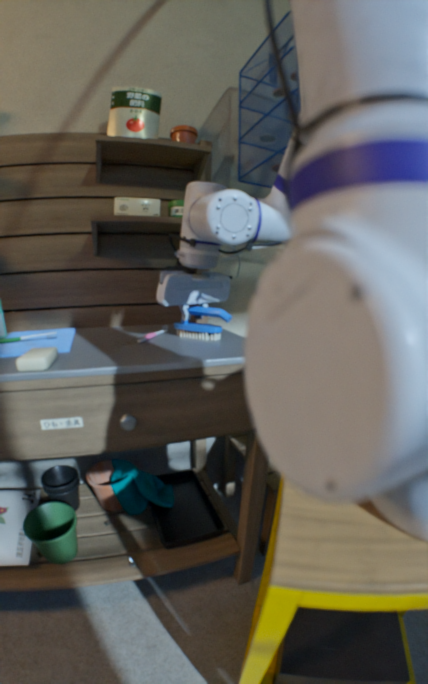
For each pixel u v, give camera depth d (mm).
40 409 424
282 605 207
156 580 752
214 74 816
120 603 648
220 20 745
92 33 616
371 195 113
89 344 616
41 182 700
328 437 129
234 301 1067
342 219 126
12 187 668
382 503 264
